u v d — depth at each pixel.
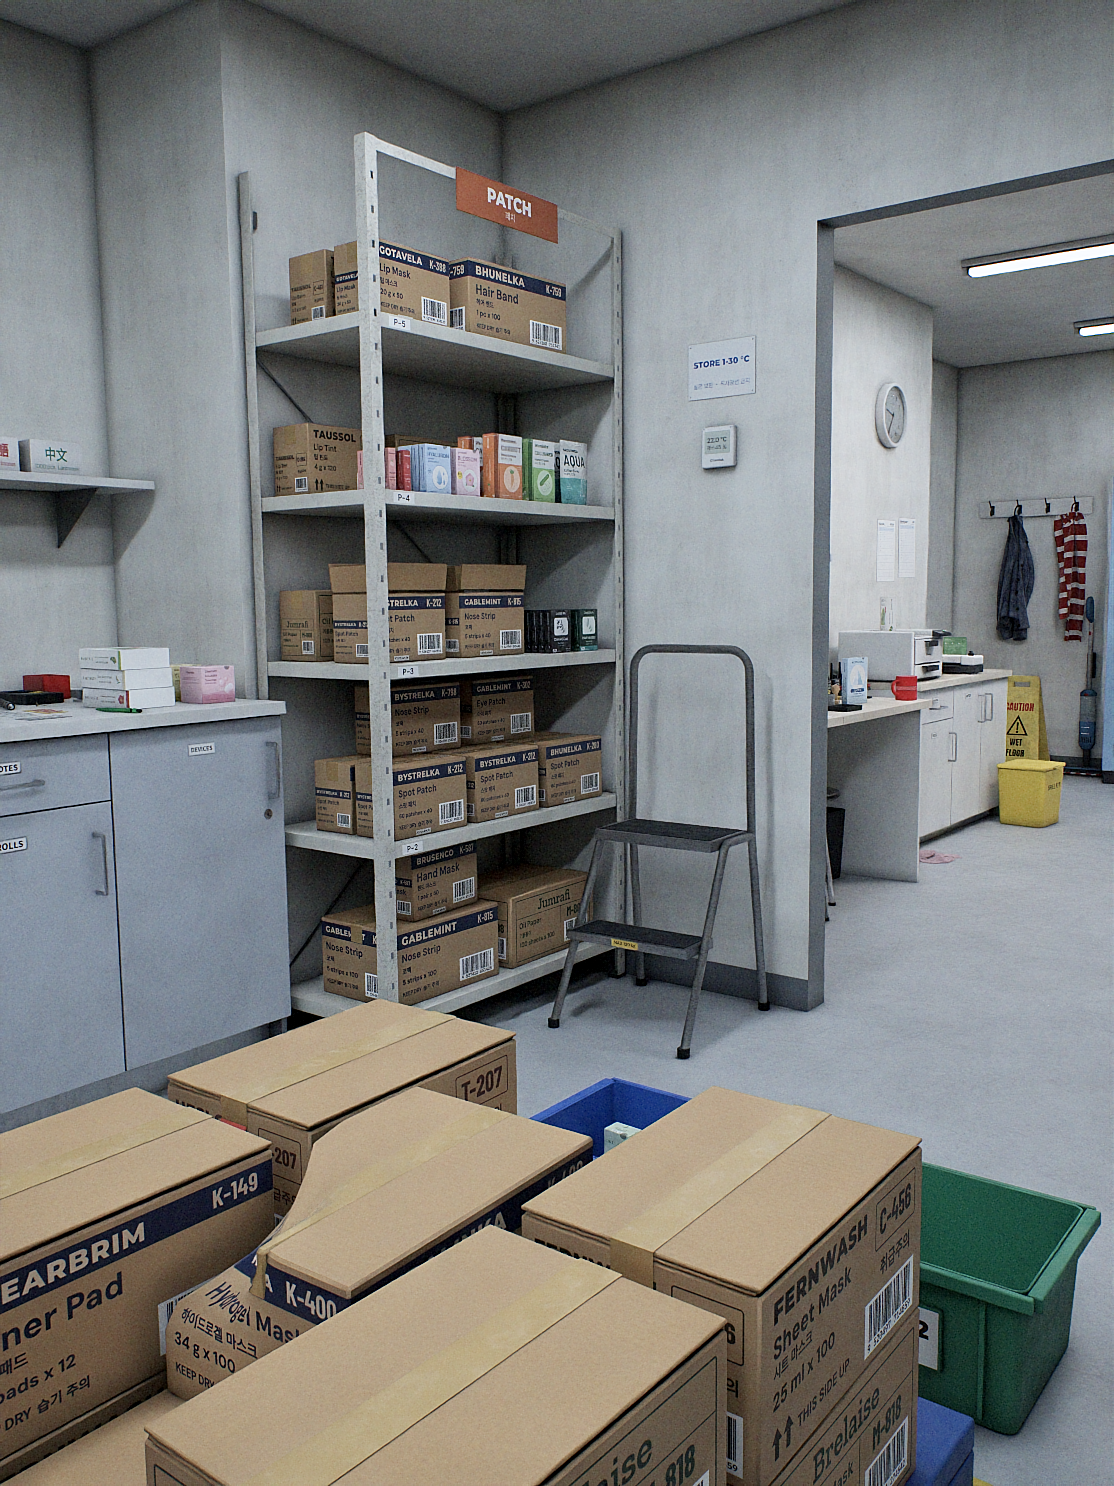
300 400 3.314
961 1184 2.037
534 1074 3.077
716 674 3.587
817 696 3.442
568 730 3.931
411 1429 0.938
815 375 3.318
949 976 3.821
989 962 3.960
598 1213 1.263
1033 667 8.229
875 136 3.158
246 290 3.126
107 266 3.414
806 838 3.464
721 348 3.474
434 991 3.259
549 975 3.879
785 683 3.457
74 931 2.722
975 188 3.029
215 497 3.230
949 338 7.355
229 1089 1.594
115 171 3.352
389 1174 1.352
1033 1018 3.437
